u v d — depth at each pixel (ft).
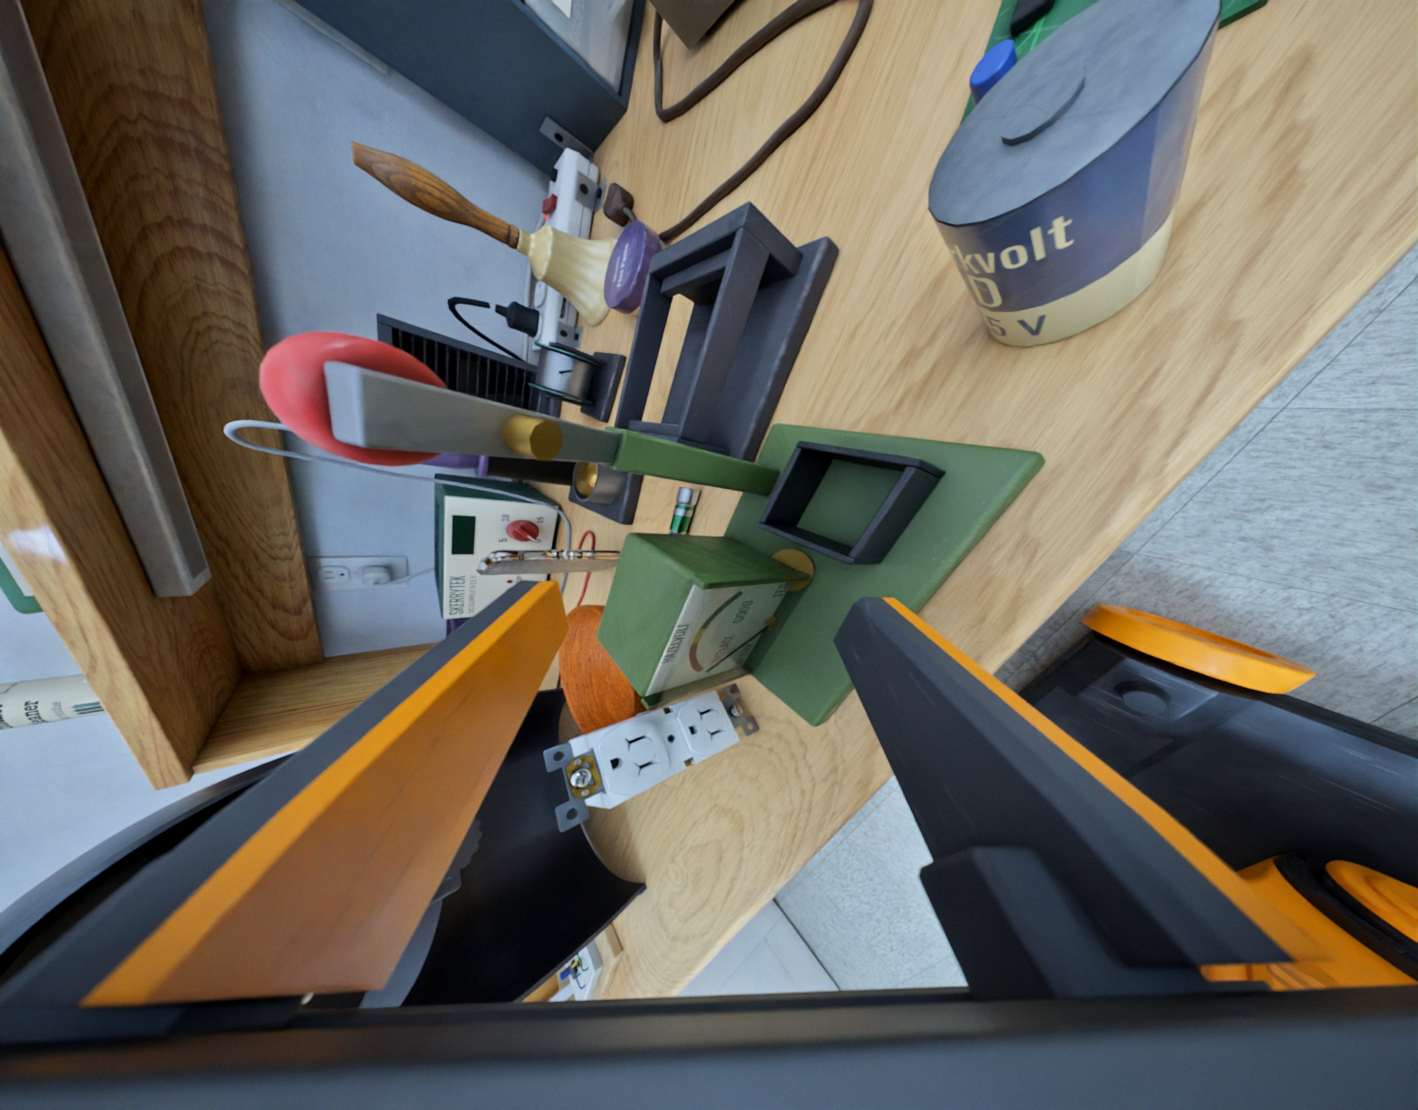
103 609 0.825
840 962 3.366
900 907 2.930
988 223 0.207
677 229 0.724
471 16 0.759
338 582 1.575
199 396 1.050
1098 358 0.299
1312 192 0.227
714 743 0.531
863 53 0.441
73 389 0.751
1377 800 1.197
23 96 0.606
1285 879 1.109
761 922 3.732
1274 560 1.621
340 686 1.542
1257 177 0.241
